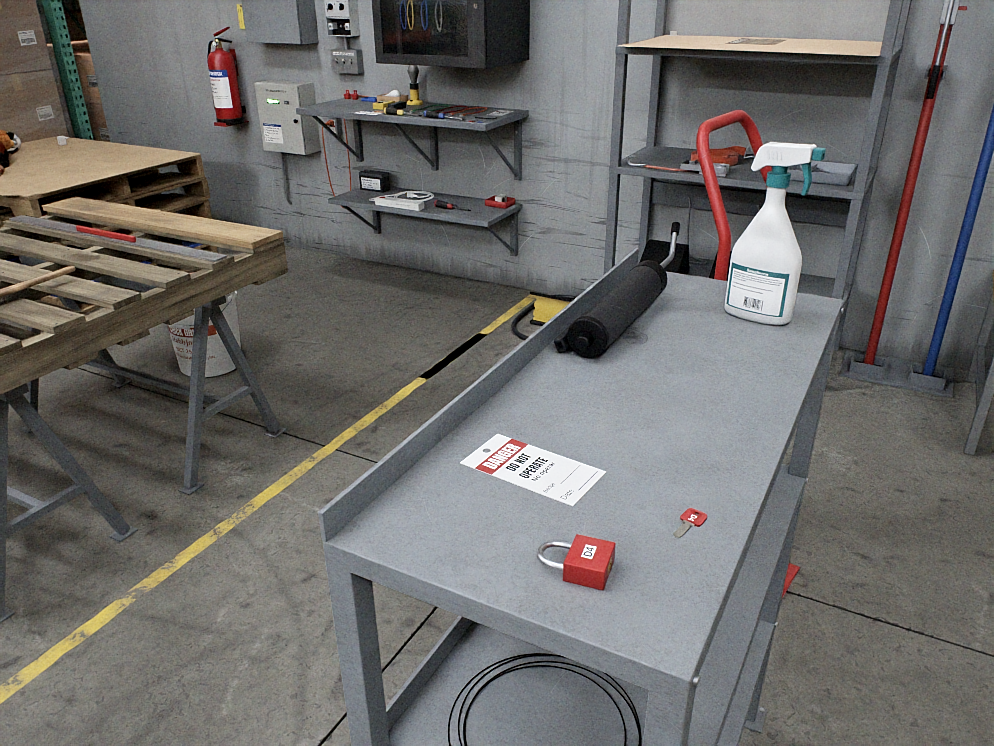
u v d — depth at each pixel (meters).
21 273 2.277
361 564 0.756
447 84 3.869
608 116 3.553
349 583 0.779
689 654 0.640
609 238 3.256
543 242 3.977
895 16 2.475
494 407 1.003
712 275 3.200
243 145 4.669
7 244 2.524
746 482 0.852
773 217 1.161
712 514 0.803
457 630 1.094
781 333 1.195
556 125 3.688
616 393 1.032
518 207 3.912
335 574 0.784
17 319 1.992
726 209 3.438
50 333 1.942
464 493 0.839
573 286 4.000
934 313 3.242
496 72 3.721
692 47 2.744
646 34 3.329
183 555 2.280
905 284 3.249
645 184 3.542
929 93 2.751
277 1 3.971
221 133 4.713
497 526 0.789
